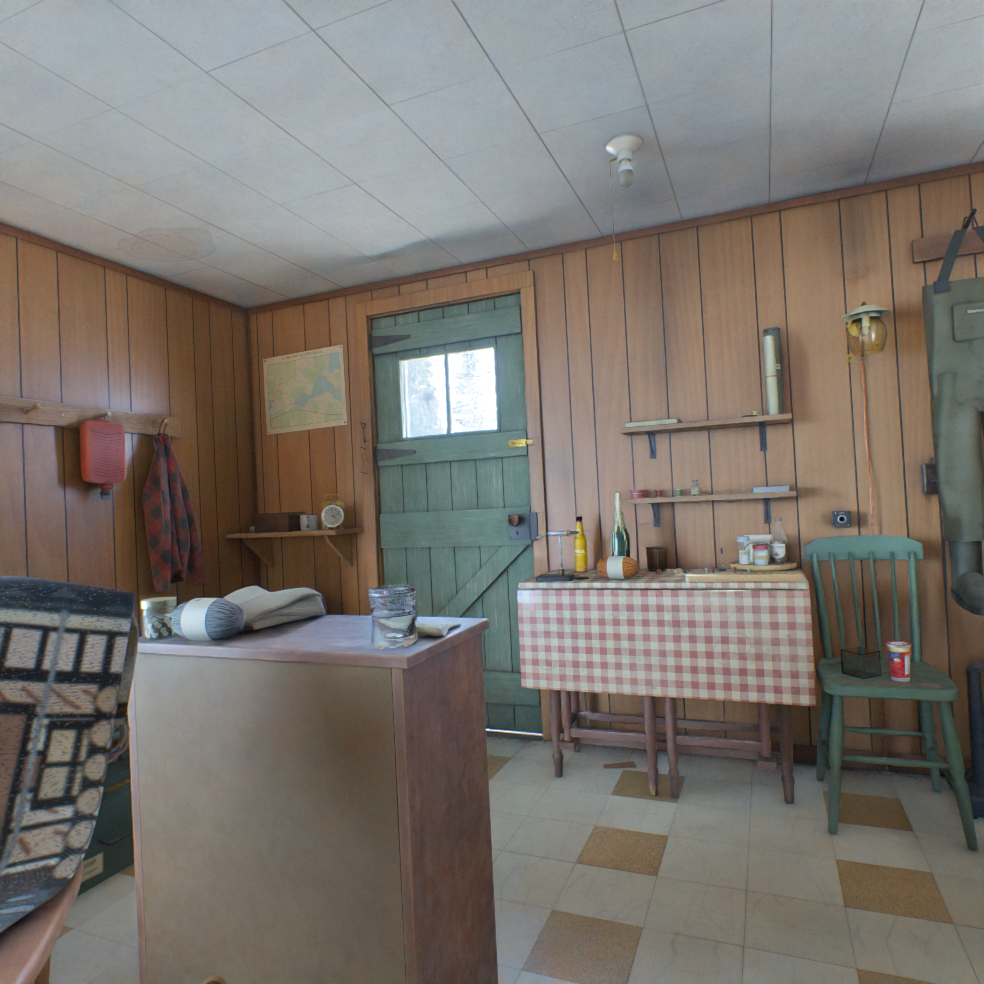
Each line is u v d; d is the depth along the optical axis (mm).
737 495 2438
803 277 2494
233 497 3359
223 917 1219
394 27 1507
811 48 1646
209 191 2226
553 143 2033
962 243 2281
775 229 2531
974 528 2106
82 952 1592
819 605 2330
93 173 2072
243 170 2102
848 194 2425
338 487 3294
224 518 3296
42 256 2514
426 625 1318
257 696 1188
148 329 2940
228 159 2032
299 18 1464
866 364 2414
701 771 2467
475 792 1302
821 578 2470
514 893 1754
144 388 2905
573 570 2788
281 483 3429
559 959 1492
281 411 3428
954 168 2299
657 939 1542
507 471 2970
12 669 944
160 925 1280
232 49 1551
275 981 1173
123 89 1674
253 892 1192
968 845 1845
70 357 2597
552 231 2702
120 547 2756
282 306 3413
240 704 1203
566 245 2835
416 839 1084
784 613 2095
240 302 3406
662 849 1936
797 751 2493
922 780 2296
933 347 2170
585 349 2815
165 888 1274
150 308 2955
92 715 974
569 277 2842
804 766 2464
